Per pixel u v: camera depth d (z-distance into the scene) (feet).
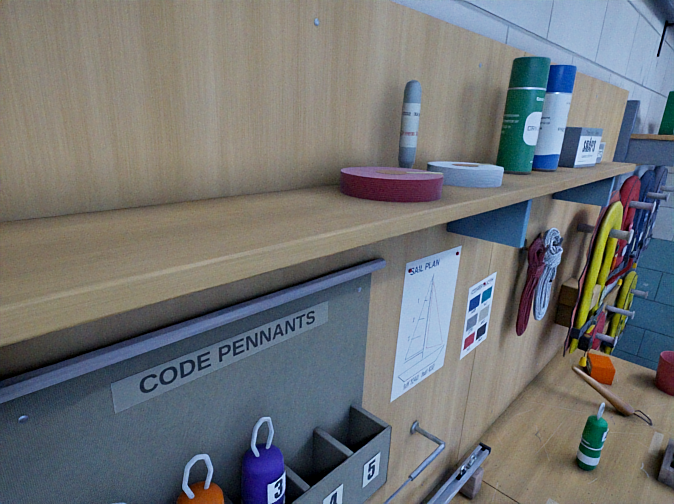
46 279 0.709
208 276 0.846
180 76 1.280
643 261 9.906
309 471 2.262
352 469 2.046
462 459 4.183
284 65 1.541
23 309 0.627
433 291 2.846
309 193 1.623
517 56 2.891
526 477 4.003
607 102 4.840
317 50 1.633
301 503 1.801
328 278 1.933
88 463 1.346
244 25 1.389
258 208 1.321
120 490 1.455
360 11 1.745
